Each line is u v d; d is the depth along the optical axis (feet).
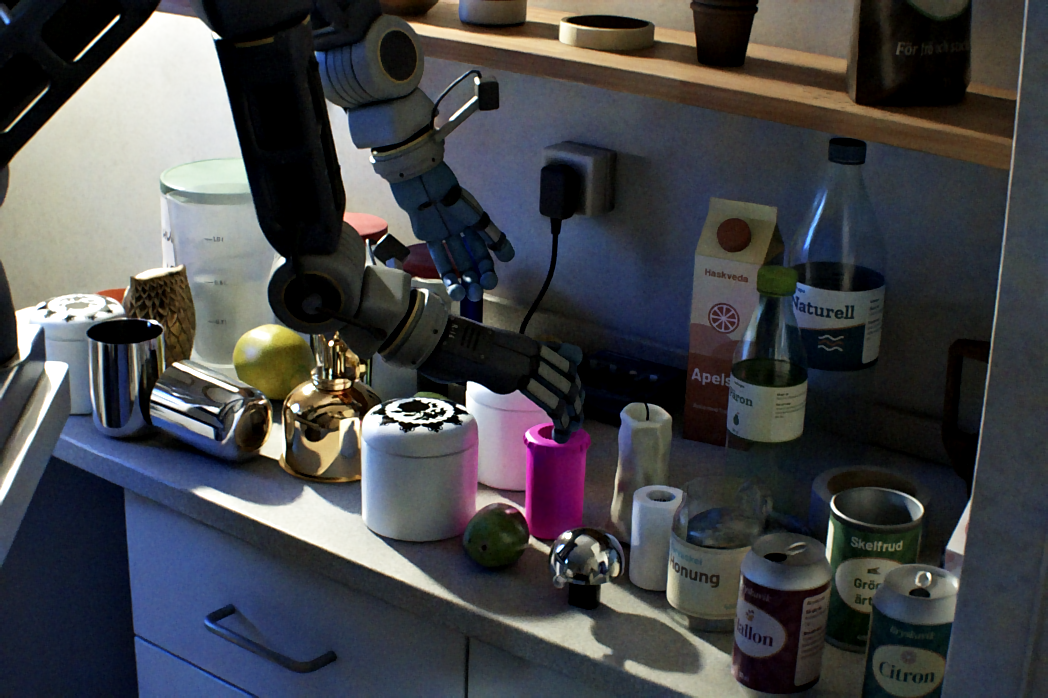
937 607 3.944
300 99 4.163
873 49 4.788
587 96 6.172
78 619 7.010
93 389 5.533
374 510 5.005
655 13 5.914
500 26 5.797
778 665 4.152
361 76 4.869
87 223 8.068
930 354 5.604
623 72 5.192
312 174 4.270
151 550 5.539
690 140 5.960
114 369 5.466
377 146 5.009
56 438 5.051
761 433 5.039
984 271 5.413
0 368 4.819
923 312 5.582
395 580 4.788
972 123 4.712
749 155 5.833
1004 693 3.480
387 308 4.481
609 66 5.220
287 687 5.292
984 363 5.492
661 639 4.514
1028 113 3.152
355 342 4.526
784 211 5.806
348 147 6.928
